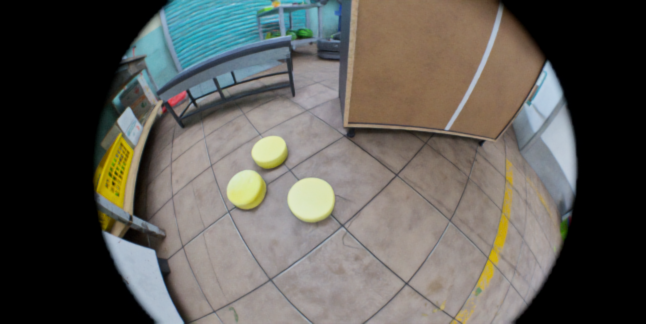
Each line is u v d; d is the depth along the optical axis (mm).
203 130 761
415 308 294
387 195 536
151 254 225
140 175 530
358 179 574
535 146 555
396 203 518
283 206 505
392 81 426
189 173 566
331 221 481
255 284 342
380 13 236
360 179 574
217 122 796
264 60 650
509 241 363
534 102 566
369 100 497
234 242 416
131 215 205
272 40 665
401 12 223
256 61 639
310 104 866
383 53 345
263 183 514
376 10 229
